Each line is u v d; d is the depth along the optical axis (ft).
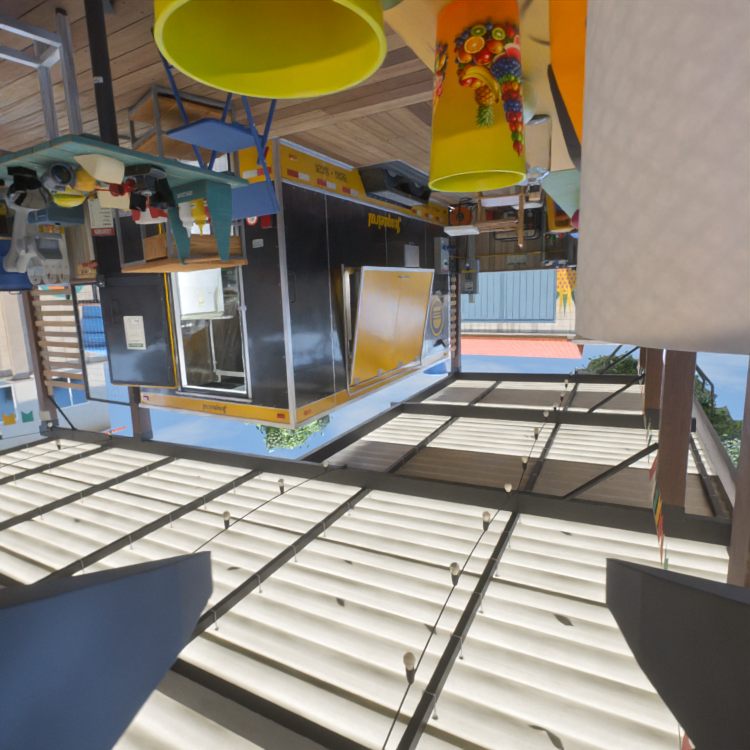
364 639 7.180
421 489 11.449
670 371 8.327
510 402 21.223
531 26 1.280
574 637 7.036
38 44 6.746
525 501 10.226
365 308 15.353
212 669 6.790
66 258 16.421
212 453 14.989
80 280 16.727
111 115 5.531
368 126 11.202
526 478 12.705
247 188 7.287
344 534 10.462
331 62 0.650
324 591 8.560
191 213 6.237
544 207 21.152
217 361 19.173
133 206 5.179
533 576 8.468
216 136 6.887
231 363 19.867
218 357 19.211
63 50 6.258
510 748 5.411
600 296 0.502
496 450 15.155
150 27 6.730
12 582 8.188
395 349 18.228
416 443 16.509
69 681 0.222
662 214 0.421
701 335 0.405
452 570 6.605
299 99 9.464
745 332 0.381
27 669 0.202
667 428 8.490
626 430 16.164
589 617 7.431
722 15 0.367
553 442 15.385
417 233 19.947
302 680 6.461
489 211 22.712
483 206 12.064
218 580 9.118
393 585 8.591
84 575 0.259
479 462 14.314
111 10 6.115
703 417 16.756
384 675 6.448
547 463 13.848
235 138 7.007
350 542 10.226
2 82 8.263
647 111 0.426
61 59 6.318
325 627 7.519
